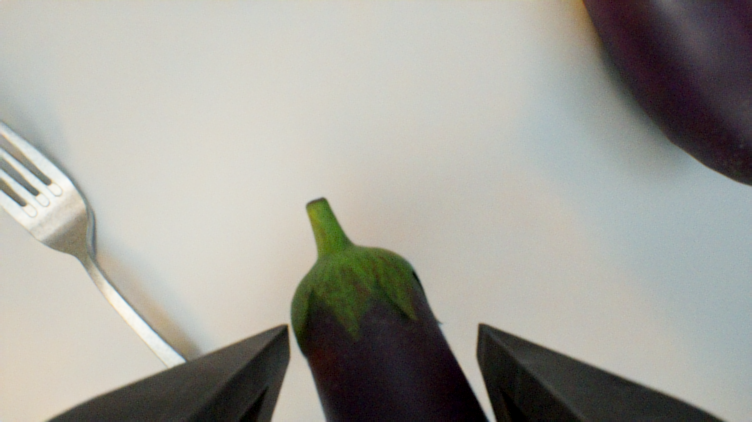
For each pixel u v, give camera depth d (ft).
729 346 0.758
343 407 0.399
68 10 0.688
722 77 0.580
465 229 0.730
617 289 0.745
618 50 0.636
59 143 0.700
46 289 0.713
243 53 0.701
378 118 0.715
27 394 0.722
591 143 0.729
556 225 0.735
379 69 0.710
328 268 0.426
